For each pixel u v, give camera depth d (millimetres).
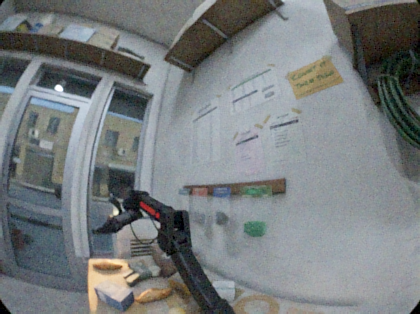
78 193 910
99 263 428
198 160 893
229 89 796
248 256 501
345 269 208
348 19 133
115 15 1136
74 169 933
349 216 269
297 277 322
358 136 289
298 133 462
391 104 149
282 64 542
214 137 818
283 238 420
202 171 845
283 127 514
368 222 211
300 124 460
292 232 402
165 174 1234
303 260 335
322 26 361
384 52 140
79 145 1002
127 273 432
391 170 183
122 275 432
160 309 273
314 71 420
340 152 336
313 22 395
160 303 308
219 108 835
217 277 537
